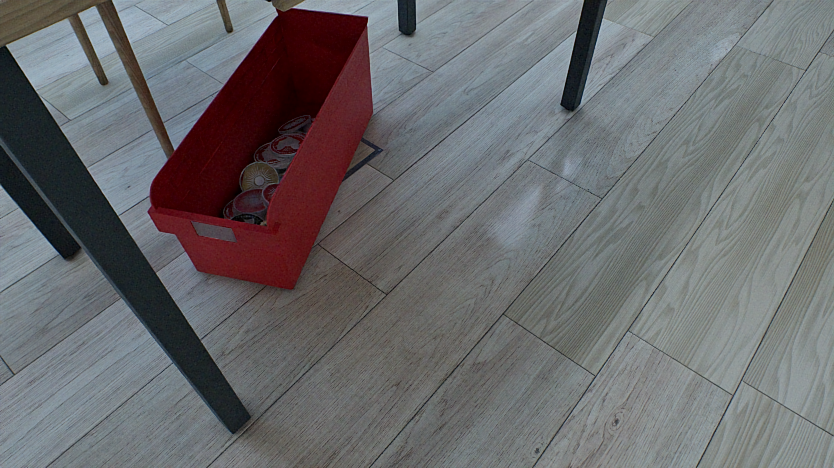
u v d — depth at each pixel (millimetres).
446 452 908
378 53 1632
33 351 1032
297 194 1035
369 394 972
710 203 1244
